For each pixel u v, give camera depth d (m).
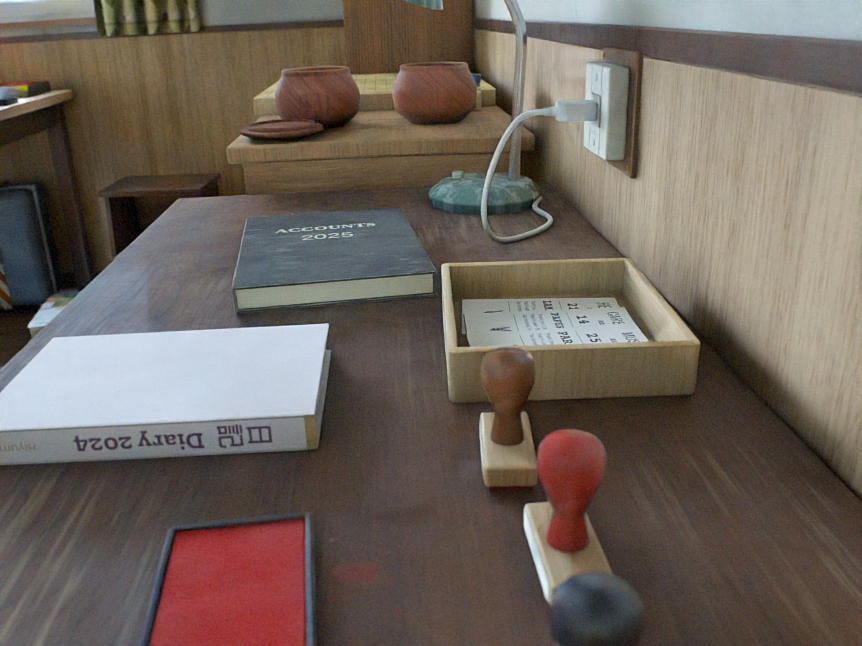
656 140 0.635
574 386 0.464
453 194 0.904
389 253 0.685
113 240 2.525
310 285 0.625
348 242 0.721
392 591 0.318
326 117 1.138
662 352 0.456
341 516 0.366
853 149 0.363
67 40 2.573
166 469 0.408
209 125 2.710
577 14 0.872
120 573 0.331
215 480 0.398
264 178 1.060
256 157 1.044
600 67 0.698
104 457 0.417
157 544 0.350
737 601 0.305
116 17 2.508
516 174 0.923
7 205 2.480
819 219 0.397
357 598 0.314
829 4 0.379
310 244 0.719
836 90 0.373
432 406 0.466
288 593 0.303
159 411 0.422
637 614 0.218
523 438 0.395
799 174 0.414
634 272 0.579
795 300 0.426
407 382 0.497
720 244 0.522
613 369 0.460
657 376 0.462
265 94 1.392
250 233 0.763
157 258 0.770
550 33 0.998
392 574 0.327
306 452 0.421
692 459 0.402
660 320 0.517
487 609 0.306
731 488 0.377
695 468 0.394
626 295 0.605
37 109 2.343
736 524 0.350
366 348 0.548
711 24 0.520
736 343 0.505
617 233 0.759
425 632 0.296
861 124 0.356
